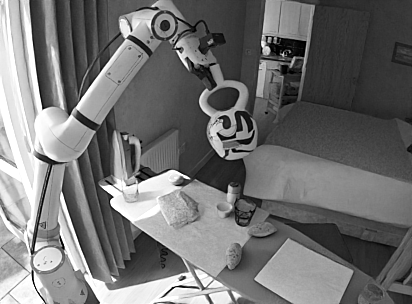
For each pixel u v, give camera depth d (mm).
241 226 1016
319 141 2290
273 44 5523
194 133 2688
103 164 1374
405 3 2916
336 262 849
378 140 2384
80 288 781
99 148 1327
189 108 2445
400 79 3420
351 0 3238
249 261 865
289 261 852
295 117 2747
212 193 1195
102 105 608
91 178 1247
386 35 3244
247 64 3582
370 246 2040
